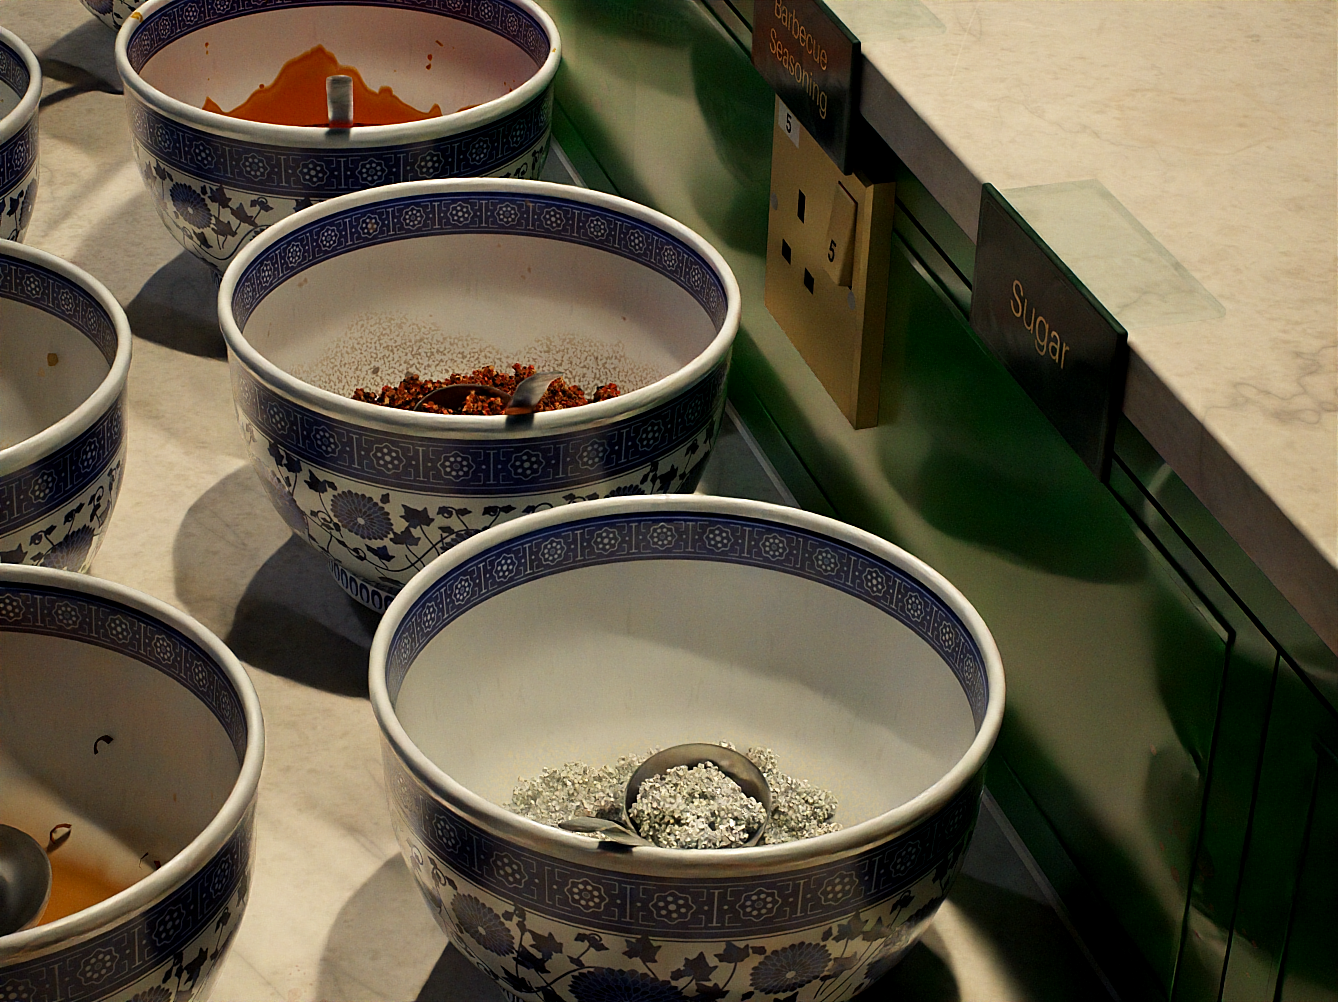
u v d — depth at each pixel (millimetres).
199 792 830
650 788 866
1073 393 788
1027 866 895
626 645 895
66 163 1286
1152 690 799
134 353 1147
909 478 952
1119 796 829
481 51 1222
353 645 985
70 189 1265
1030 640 875
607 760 896
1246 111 881
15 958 703
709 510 878
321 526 959
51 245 1221
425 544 943
